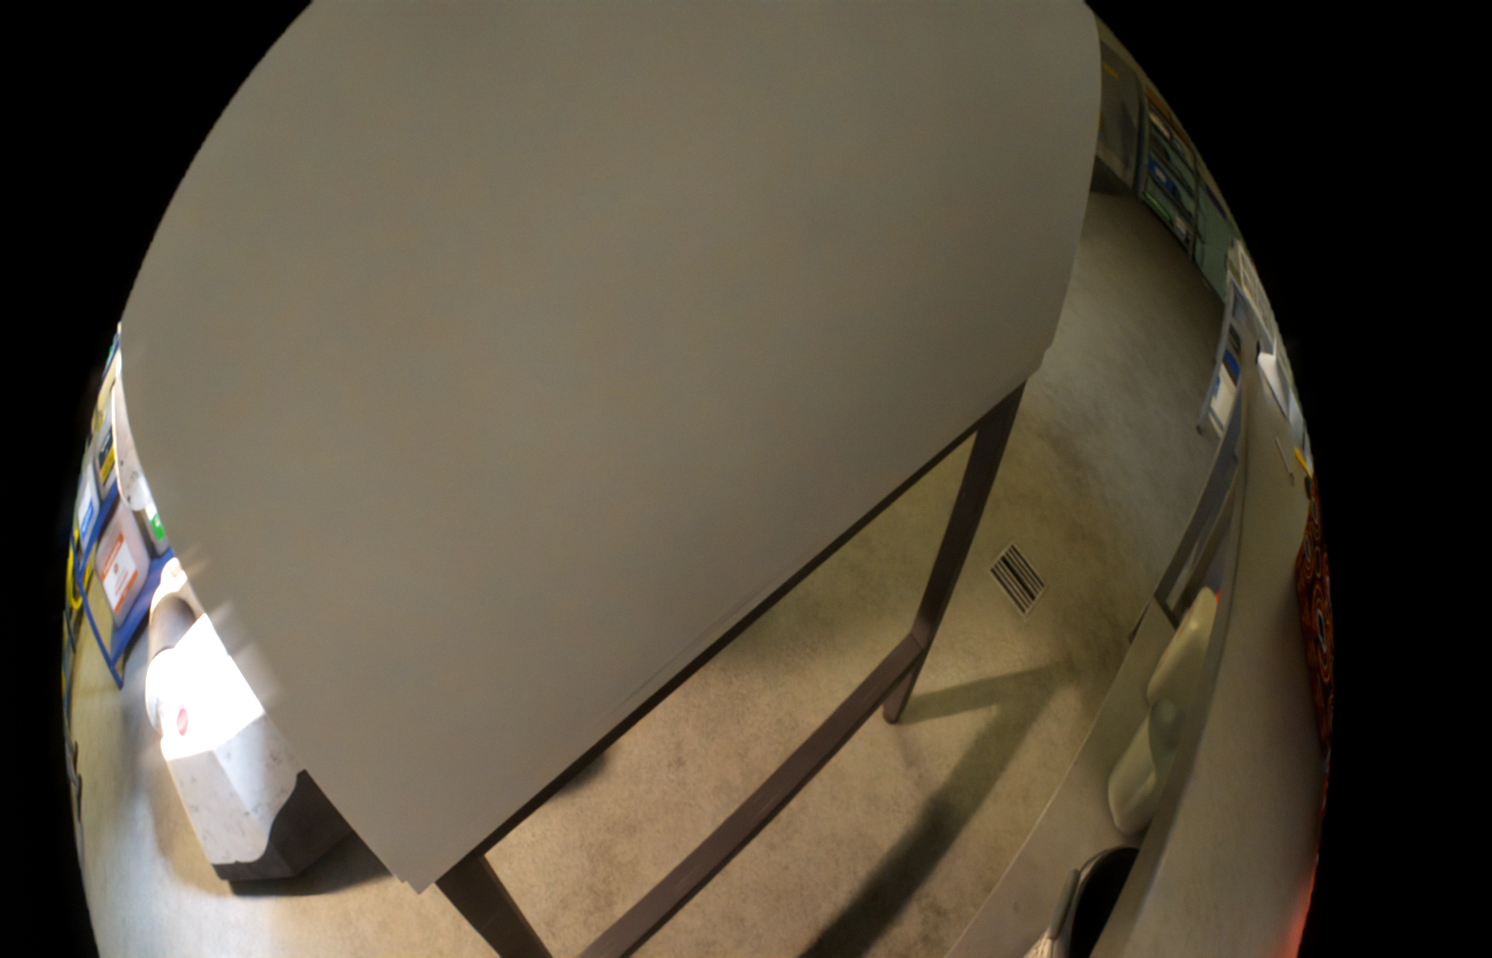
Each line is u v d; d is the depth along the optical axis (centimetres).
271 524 16.6
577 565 29.9
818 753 94.4
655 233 21.4
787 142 22.2
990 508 148.1
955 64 23.5
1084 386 180.3
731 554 39.1
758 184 22.9
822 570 137.1
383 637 23.5
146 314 7.3
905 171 27.6
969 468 77.8
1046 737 120.3
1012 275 43.4
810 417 36.2
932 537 142.6
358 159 11.9
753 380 30.7
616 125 17.3
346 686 23.2
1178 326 239.3
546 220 18.1
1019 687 125.5
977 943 86.9
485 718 31.4
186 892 96.5
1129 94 303.4
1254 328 71.6
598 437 26.1
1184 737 21.0
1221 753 18.0
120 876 90.8
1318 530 15.5
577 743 40.5
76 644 126.4
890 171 27.0
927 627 99.6
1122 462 163.8
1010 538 144.1
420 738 28.5
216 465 13.5
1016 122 29.9
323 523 18.4
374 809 28.6
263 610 18.0
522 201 17.0
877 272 31.8
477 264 17.4
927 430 49.0
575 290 20.8
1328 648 14.4
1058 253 47.5
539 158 16.3
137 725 113.8
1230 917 14.7
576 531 28.5
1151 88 233.2
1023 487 152.7
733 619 45.7
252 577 16.9
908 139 26.0
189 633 74.7
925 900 106.3
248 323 12.0
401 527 21.3
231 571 16.0
